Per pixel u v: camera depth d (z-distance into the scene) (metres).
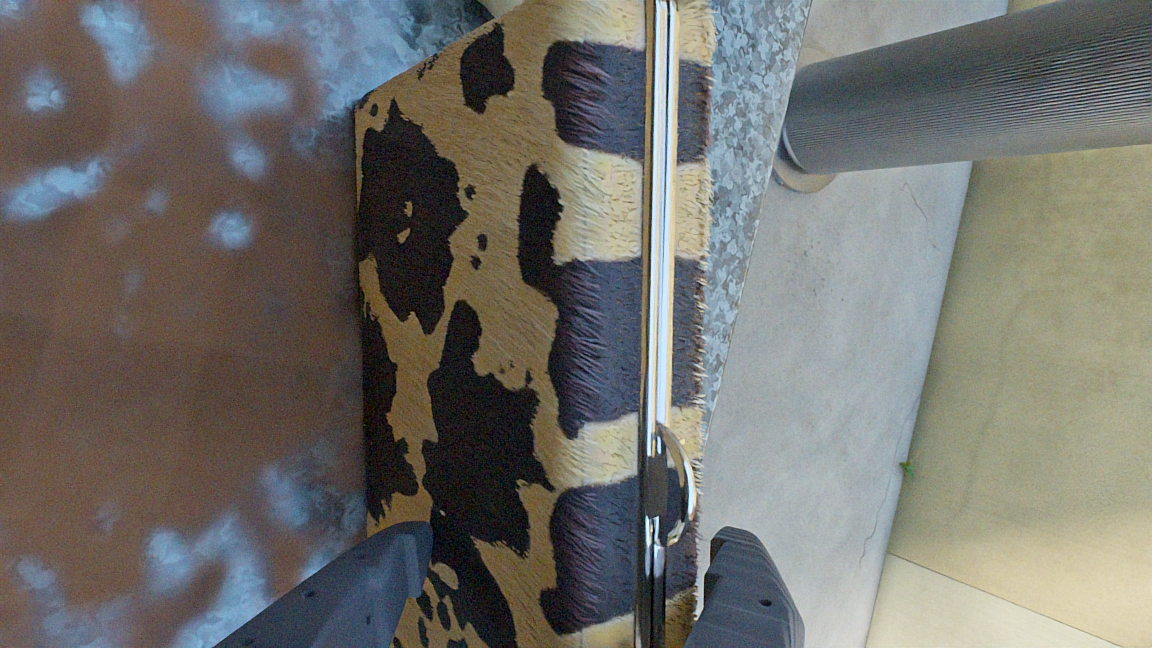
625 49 0.077
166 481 0.134
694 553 0.091
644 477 0.084
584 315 0.079
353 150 0.148
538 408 0.086
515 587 0.094
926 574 1.813
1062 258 1.730
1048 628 1.575
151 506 0.133
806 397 1.639
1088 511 1.567
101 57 0.121
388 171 0.125
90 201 0.122
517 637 0.094
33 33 0.116
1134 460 1.522
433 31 0.156
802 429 1.642
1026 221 1.819
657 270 0.082
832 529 1.755
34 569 0.123
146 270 0.128
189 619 0.139
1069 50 1.000
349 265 0.150
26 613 0.123
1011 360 1.770
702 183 0.086
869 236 1.720
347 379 0.152
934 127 1.195
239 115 0.135
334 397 0.151
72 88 0.120
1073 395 1.643
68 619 0.127
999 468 1.734
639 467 0.085
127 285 0.127
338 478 0.153
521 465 0.091
